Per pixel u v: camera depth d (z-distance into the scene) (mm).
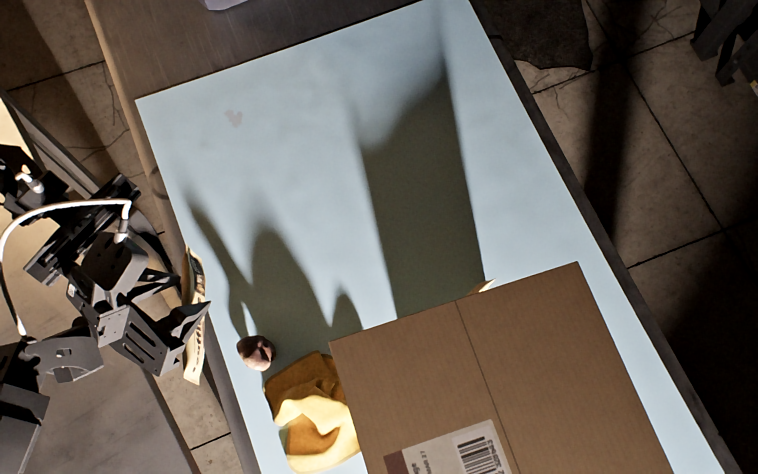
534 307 758
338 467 895
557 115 2058
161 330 708
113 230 1945
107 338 696
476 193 1012
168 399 1803
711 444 907
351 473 893
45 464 957
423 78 1071
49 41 2130
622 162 2011
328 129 1044
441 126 1046
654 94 2079
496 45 1090
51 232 1058
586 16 2162
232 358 937
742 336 1857
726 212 1964
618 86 2087
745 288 1897
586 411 724
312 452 888
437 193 1012
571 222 998
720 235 1943
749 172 2001
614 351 743
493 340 746
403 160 1028
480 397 728
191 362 771
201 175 1020
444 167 1025
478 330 750
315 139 1039
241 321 953
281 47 1088
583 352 743
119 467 955
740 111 2060
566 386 732
